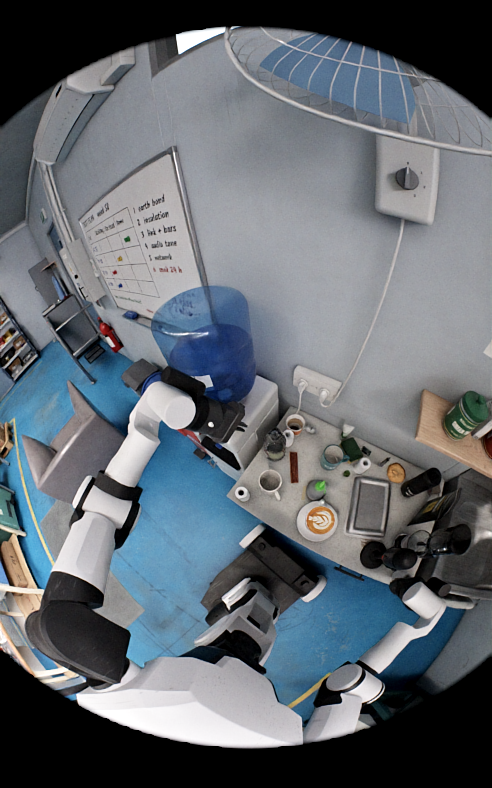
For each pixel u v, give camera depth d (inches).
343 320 20.27
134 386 62.71
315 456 31.33
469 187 4.32
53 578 4.71
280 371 33.28
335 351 23.85
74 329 102.09
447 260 9.67
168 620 31.50
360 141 6.79
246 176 13.72
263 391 31.28
